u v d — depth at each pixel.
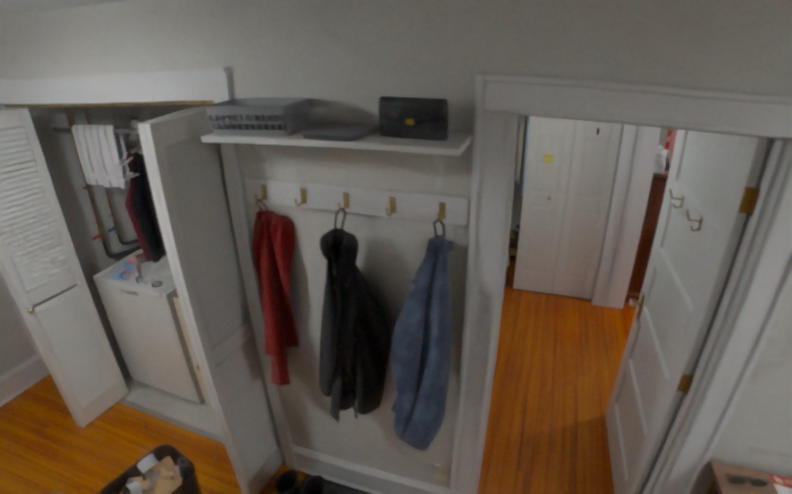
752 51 1.035
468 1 1.211
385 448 2.123
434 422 1.561
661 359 1.881
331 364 1.700
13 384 2.842
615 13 1.105
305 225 1.710
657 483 1.747
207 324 1.792
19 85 1.894
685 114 1.134
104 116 2.691
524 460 2.475
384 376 1.827
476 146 1.352
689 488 1.632
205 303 1.754
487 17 1.214
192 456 2.478
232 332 1.931
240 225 1.792
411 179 1.497
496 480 2.359
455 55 1.287
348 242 1.544
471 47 1.263
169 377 2.829
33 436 2.549
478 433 1.857
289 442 2.322
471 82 1.306
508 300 4.065
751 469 1.503
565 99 1.225
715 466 1.523
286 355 1.973
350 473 2.290
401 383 1.550
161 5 1.510
